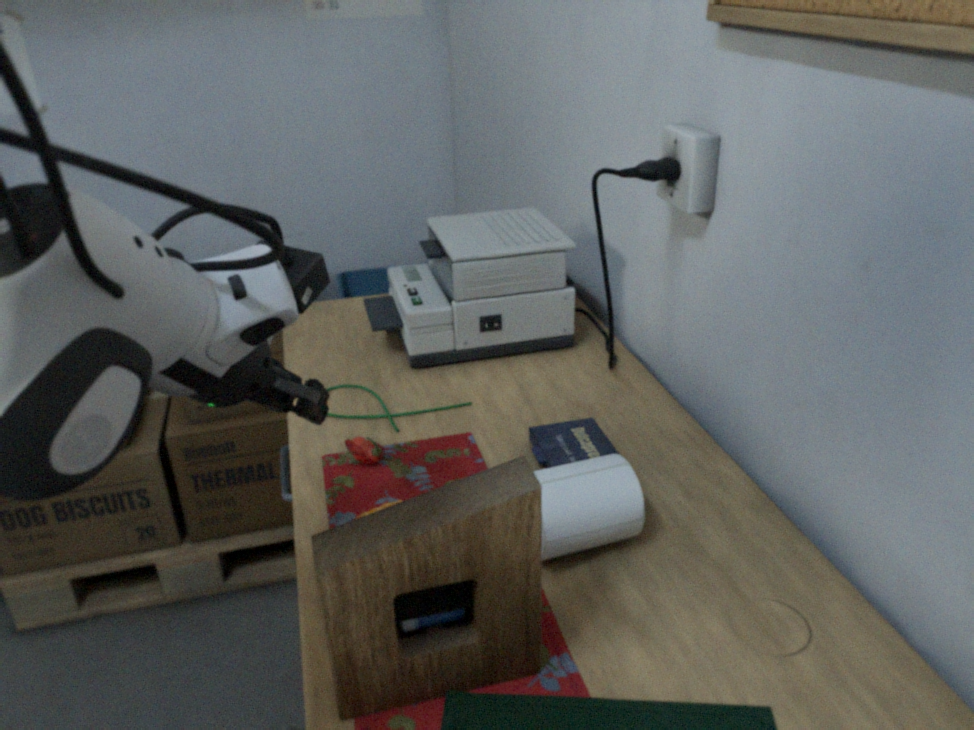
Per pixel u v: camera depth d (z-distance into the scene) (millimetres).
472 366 1122
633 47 1040
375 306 1180
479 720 598
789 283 776
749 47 787
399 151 2229
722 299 906
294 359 1157
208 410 1819
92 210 458
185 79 2020
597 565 750
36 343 444
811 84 704
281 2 1998
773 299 807
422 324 1086
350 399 1047
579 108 1258
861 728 586
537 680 632
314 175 2201
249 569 2007
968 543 600
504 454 921
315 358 1158
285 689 1699
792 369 791
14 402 440
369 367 1128
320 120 2142
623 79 1084
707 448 921
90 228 450
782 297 791
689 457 905
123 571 2046
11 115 1960
